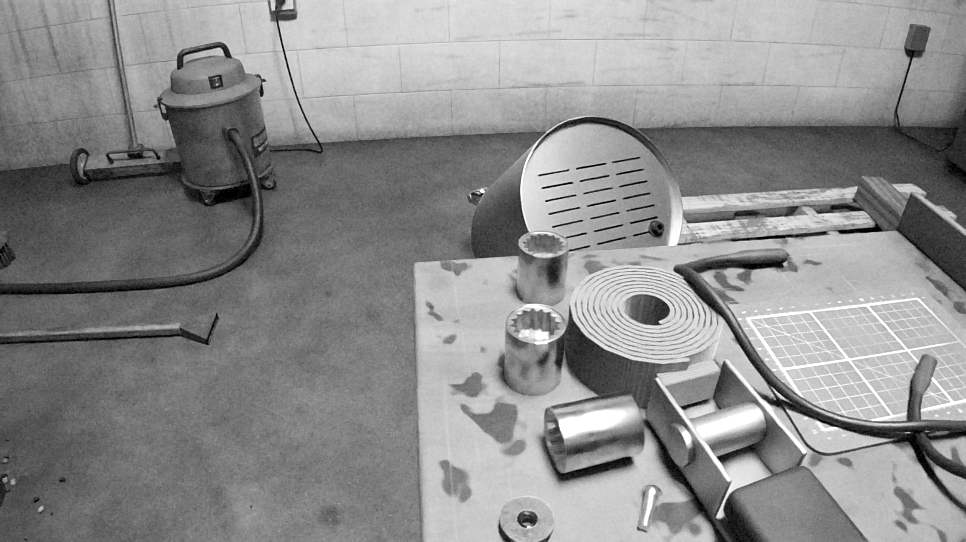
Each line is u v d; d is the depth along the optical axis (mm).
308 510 1076
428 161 2352
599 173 1190
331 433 1234
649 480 292
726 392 319
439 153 2416
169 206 2055
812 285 430
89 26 2095
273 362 1409
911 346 367
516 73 2454
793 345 371
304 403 1302
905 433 307
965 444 300
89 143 2359
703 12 2392
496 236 1271
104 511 1039
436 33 2320
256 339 1476
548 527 263
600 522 273
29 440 1165
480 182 2201
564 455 301
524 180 1139
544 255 390
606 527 271
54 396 1281
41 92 2201
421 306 409
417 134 2552
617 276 379
